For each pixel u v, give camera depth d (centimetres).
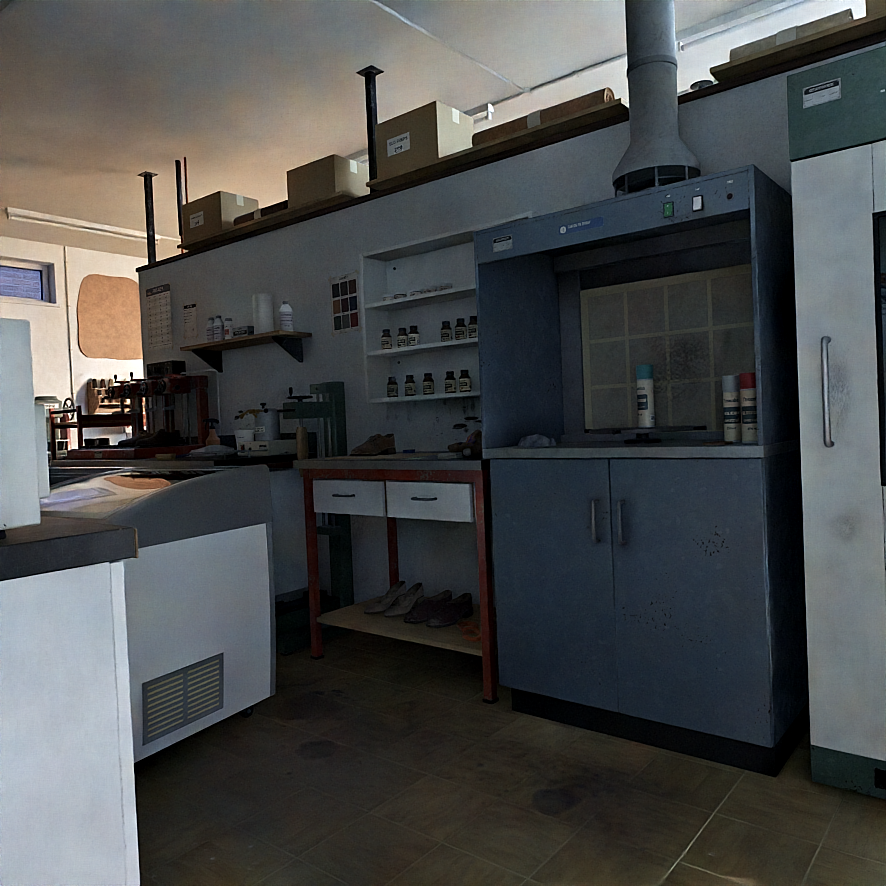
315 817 187.7
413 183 342.3
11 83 361.1
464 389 315.3
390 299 341.5
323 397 369.0
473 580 331.6
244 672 242.3
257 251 418.3
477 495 257.3
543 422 272.2
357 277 369.1
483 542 256.5
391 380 341.7
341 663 308.3
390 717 249.5
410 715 250.5
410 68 363.4
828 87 180.9
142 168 484.4
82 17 306.9
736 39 348.7
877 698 179.9
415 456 294.1
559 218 222.4
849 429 181.3
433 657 310.9
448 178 330.9
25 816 84.7
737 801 186.6
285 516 383.7
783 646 202.8
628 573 215.5
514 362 257.8
